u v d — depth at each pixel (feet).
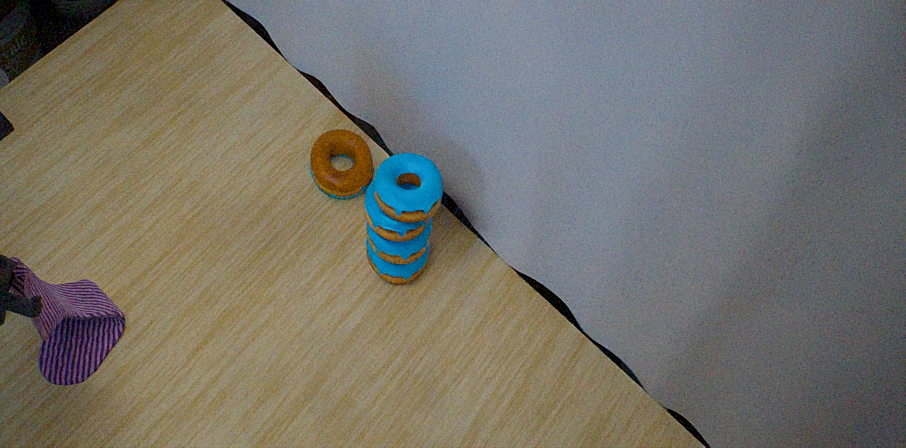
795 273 2.923
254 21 6.973
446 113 3.856
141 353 3.635
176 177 4.079
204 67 4.422
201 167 4.123
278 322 3.775
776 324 3.101
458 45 3.548
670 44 2.796
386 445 3.561
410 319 3.856
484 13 3.341
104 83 4.298
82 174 4.028
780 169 2.713
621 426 3.726
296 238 3.993
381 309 3.864
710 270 3.163
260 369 3.660
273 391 3.619
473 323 3.883
